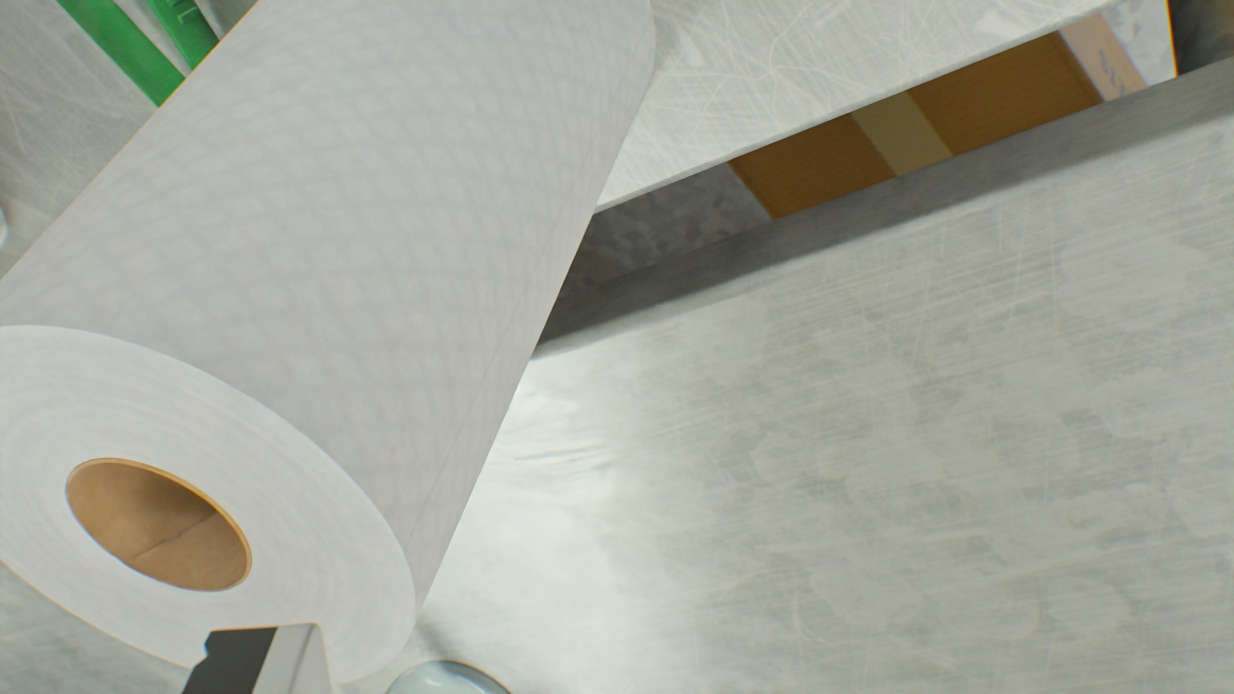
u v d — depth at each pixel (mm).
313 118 311
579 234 381
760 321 512
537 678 735
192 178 293
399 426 276
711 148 466
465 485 305
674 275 539
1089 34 1005
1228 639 548
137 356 255
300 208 289
